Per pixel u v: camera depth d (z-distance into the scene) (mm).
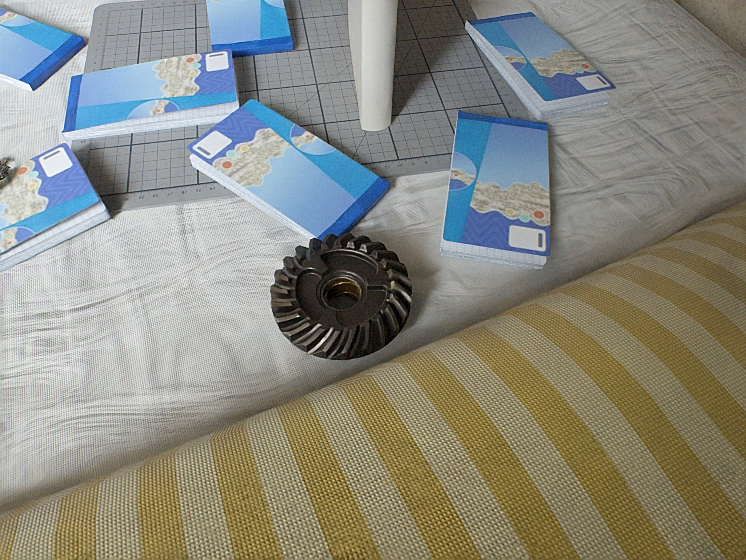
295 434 224
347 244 333
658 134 439
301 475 207
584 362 226
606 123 446
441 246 362
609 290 263
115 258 362
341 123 436
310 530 189
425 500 192
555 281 359
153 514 201
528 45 476
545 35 490
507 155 400
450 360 245
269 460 215
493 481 196
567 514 188
